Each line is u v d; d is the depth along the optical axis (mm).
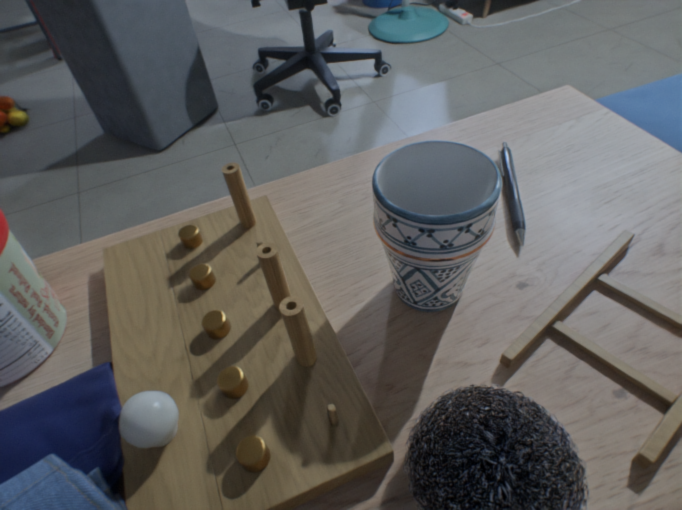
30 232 1620
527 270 372
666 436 267
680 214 395
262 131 1900
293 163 1736
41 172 1860
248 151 1816
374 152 495
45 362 358
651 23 2188
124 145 1932
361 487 277
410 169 326
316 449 277
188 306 358
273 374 312
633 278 357
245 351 326
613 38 2128
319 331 331
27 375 352
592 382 306
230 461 277
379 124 1851
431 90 1983
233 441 285
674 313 327
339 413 290
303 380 307
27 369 348
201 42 2548
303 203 452
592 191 424
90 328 376
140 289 374
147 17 1613
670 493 259
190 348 332
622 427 285
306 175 480
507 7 2462
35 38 2828
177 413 282
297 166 1721
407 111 1894
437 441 279
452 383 315
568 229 396
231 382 297
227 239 403
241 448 268
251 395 304
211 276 365
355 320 356
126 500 268
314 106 1990
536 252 383
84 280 412
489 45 2200
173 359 328
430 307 347
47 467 284
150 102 1736
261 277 370
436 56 2179
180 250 400
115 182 1766
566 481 242
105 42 1542
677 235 380
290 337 290
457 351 330
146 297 368
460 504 236
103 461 289
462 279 325
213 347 331
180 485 270
